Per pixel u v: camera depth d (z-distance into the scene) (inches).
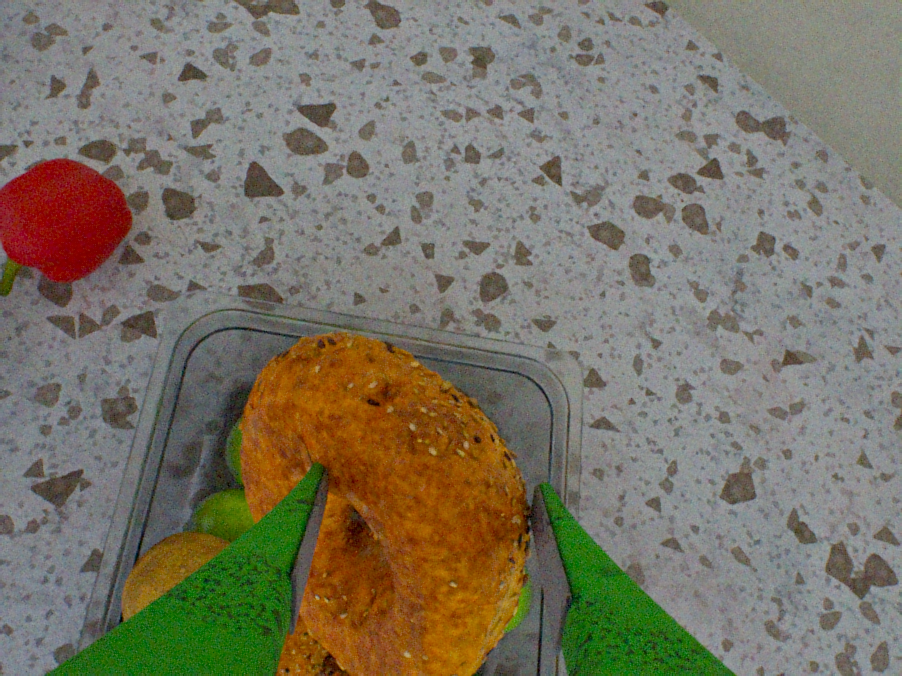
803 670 20.20
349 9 25.31
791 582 21.05
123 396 19.22
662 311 23.45
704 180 25.73
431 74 25.00
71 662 4.64
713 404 22.61
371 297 21.62
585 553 6.55
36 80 21.98
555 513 7.20
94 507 18.13
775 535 21.47
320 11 25.03
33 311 19.53
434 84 24.88
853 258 25.82
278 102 23.39
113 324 19.84
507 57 25.94
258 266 21.27
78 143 21.52
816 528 21.81
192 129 22.43
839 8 31.12
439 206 23.20
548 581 6.69
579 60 26.57
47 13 22.89
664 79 27.07
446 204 23.27
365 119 23.82
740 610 20.45
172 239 21.04
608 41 27.20
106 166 21.44
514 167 24.30
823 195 26.60
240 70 23.54
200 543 14.67
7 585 17.15
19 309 19.48
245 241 21.46
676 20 28.32
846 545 21.81
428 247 22.59
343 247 22.02
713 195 25.57
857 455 22.99
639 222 24.52
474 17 26.31
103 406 19.03
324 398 7.46
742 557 21.02
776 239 25.43
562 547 6.66
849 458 22.89
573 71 26.32
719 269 24.48
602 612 5.75
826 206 26.44
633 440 21.65
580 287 23.16
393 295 21.79
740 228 25.28
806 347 24.06
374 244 22.26
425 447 6.95
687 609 20.17
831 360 24.08
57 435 18.55
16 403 18.62
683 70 27.43
